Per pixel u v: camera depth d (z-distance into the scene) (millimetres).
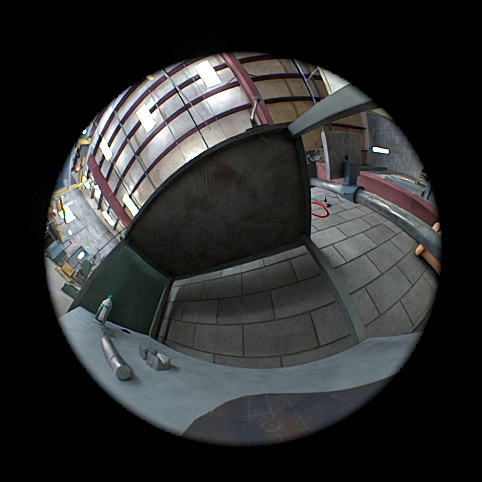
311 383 74
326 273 389
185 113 1416
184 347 471
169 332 591
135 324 441
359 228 567
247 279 747
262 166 360
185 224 550
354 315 204
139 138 1513
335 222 752
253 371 200
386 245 334
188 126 1840
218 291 764
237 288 723
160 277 893
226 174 383
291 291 548
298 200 468
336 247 591
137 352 136
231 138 270
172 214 495
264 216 540
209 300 733
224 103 1350
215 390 90
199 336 521
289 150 298
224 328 526
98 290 262
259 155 325
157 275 864
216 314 620
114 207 2826
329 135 238
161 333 595
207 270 828
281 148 296
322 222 830
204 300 749
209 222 553
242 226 582
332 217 813
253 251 725
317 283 503
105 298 297
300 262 660
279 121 1843
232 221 557
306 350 287
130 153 1799
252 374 178
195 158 315
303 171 345
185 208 481
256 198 469
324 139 270
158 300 767
